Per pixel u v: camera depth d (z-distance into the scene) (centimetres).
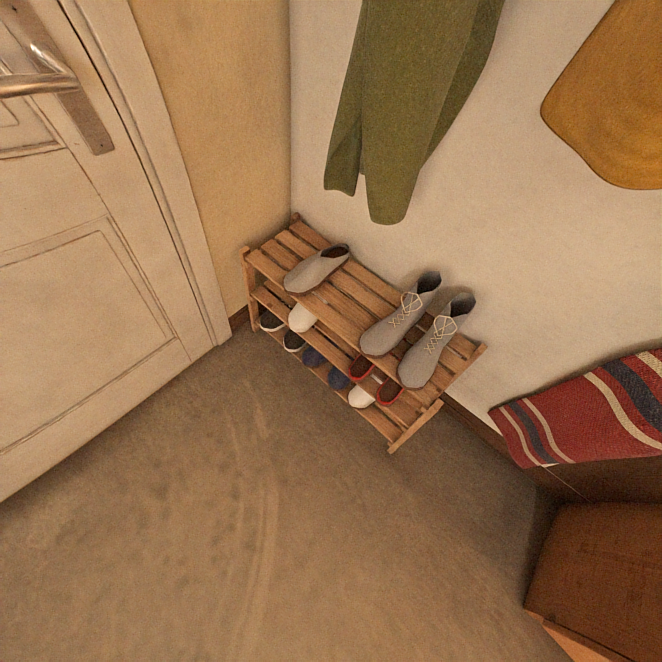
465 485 139.1
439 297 113.5
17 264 81.4
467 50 71.2
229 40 85.0
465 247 96.1
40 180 74.6
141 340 122.2
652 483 108.1
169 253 106.6
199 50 81.5
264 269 120.6
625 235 73.5
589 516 124.5
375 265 124.6
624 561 107.1
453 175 86.5
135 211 90.6
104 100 74.2
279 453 138.8
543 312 93.0
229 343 161.1
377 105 72.9
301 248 126.9
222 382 151.5
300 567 121.7
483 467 143.1
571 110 64.7
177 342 136.9
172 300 120.0
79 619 115.2
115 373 124.0
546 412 108.4
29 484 129.7
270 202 126.8
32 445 118.1
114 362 119.5
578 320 88.7
